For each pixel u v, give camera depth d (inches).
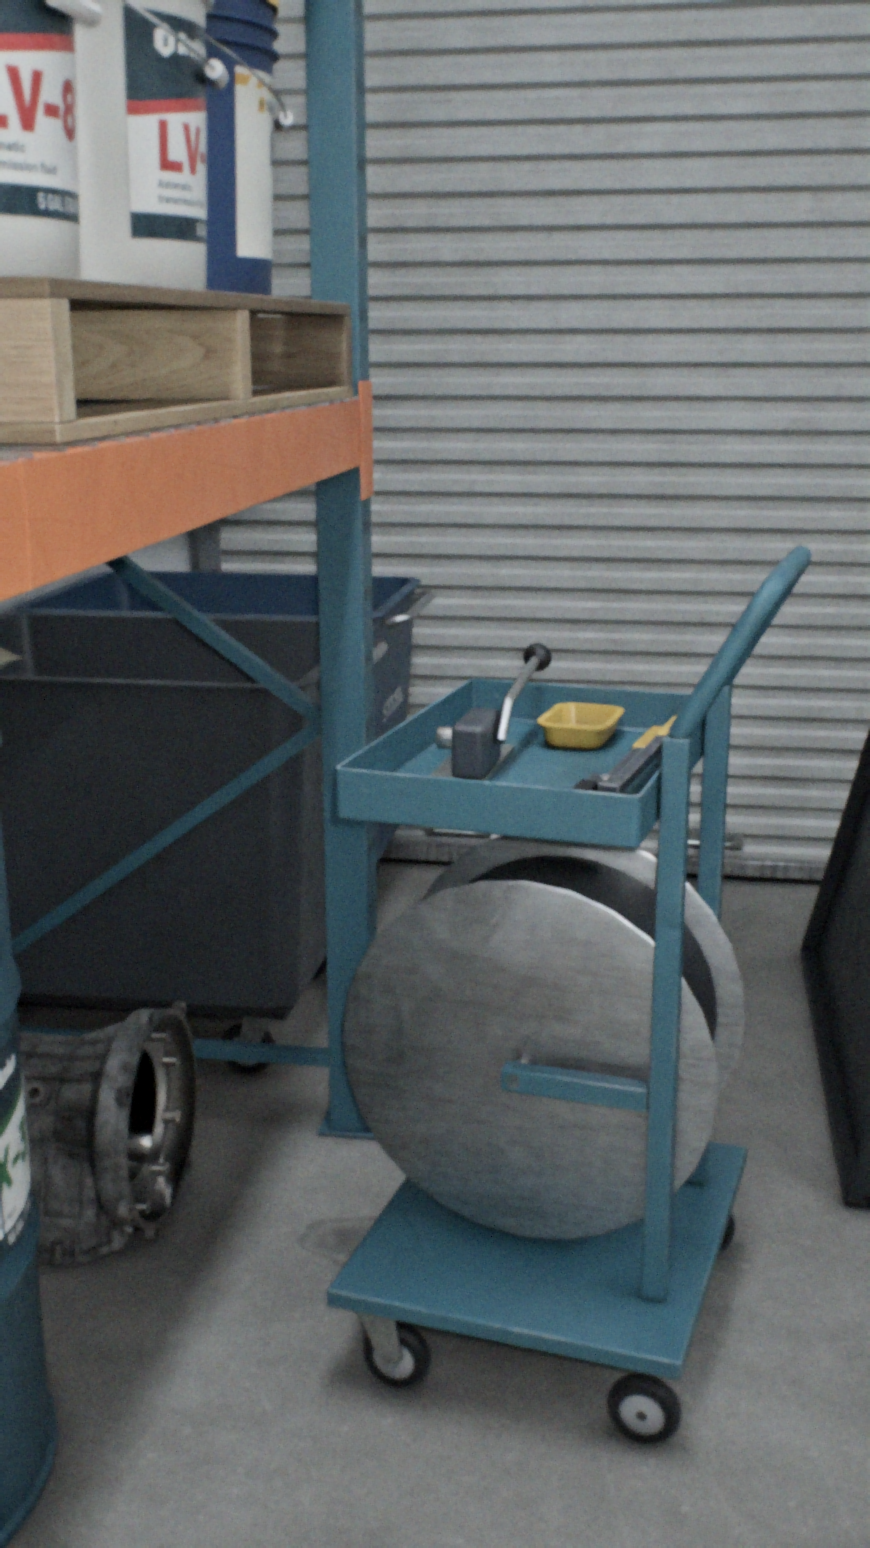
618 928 71.04
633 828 63.75
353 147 84.70
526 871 77.79
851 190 131.85
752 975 126.56
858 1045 104.91
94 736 101.36
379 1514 68.62
